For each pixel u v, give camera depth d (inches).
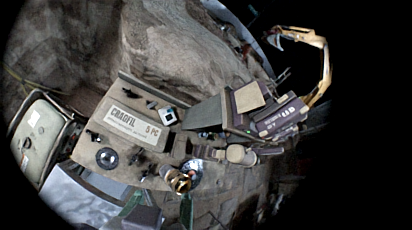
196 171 12.17
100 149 9.72
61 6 18.39
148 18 20.56
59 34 25.58
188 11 60.02
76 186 5.26
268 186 51.54
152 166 11.48
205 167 14.34
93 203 4.91
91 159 8.37
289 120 3.40
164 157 12.96
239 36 162.90
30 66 17.55
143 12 20.02
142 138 11.21
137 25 16.81
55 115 13.86
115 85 15.58
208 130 19.37
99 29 25.33
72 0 15.78
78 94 35.74
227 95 10.65
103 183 18.03
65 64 34.76
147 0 23.57
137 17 17.74
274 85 100.01
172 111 16.94
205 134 16.05
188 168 12.07
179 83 19.56
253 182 48.38
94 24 23.86
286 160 67.61
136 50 15.09
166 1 39.14
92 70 35.62
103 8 19.33
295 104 3.23
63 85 33.07
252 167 58.74
